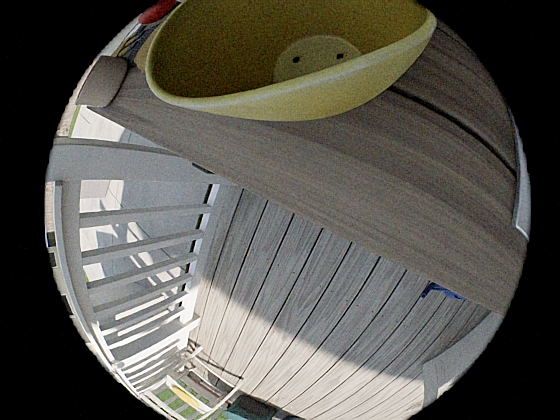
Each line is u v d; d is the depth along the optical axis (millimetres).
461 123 77
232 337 1178
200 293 1235
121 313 969
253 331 1117
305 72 98
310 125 103
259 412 1024
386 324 862
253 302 1100
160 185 1312
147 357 845
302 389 1036
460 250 79
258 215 1057
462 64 66
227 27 75
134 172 487
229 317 1169
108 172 401
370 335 890
